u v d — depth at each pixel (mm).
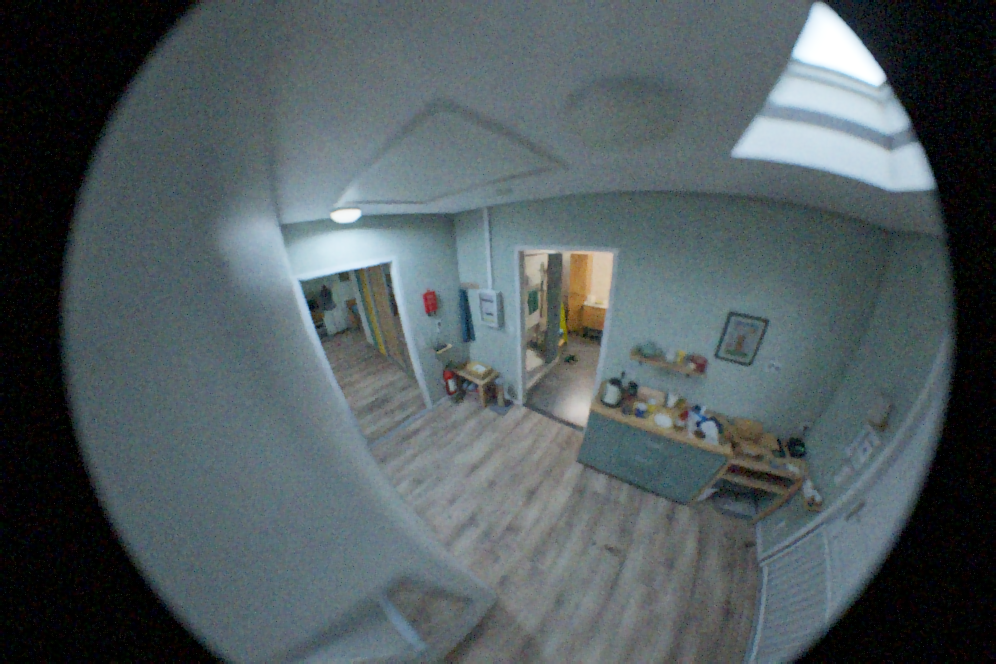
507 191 1388
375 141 499
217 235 66
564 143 643
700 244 1156
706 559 858
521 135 587
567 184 1259
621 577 954
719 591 591
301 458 122
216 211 62
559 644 591
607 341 1840
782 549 501
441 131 521
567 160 818
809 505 465
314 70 176
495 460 2111
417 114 409
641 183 1083
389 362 4059
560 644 590
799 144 284
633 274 1524
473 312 2870
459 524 1467
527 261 4041
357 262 1756
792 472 723
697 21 100
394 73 251
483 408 2883
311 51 137
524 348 2610
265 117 222
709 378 1346
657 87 275
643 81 274
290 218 1112
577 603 842
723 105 261
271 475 100
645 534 1218
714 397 1346
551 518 1497
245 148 78
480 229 2321
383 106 345
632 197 1332
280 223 1151
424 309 2484
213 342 73
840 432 507
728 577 650
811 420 802
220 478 68
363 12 109
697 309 1294
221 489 66
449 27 173
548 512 1552
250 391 93
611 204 1443
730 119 298
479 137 589
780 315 912
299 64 149
